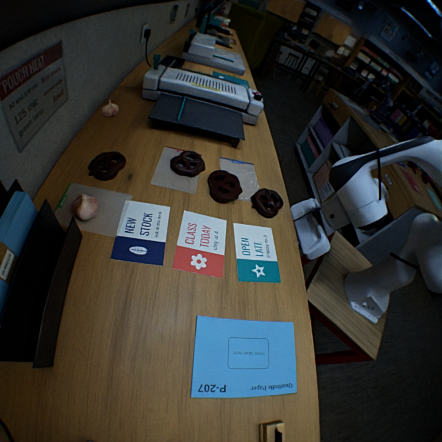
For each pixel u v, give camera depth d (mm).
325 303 655
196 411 273
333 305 659
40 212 267
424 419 1057
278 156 2394
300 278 470
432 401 1173
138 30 692
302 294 448
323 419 1000
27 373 221
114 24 480
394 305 1692
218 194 514
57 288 275
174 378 295
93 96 546
